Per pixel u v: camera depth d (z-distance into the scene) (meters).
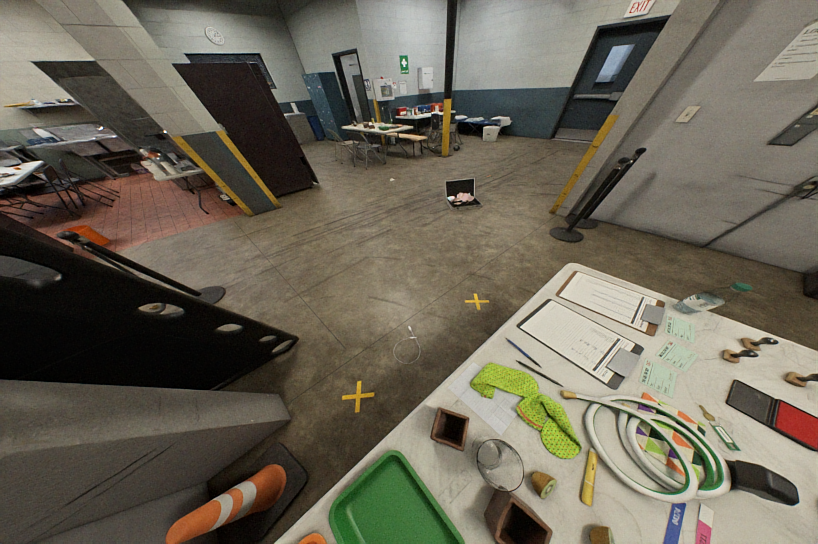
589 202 1.898
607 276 0.937
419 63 5.073
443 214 2.751
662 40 1.364
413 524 0.442
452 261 2.043
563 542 0.417
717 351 0.673
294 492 0.920
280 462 0.996
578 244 2.136
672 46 1.355
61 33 3.715
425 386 1.226
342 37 4.419
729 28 1.270
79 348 0.596
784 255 1.712
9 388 0.440
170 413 0.658
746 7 1.202
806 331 1.350
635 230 2.264
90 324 0.571
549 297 0.868
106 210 3.446
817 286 1.508
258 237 2.565
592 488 0.459
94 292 0.522
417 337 1.462
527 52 4.625
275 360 1.392
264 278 2.002
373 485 0.488
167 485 0.784
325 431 1.092
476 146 5.271
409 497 0.471
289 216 2.940
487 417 0.575
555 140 5.304
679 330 0.731
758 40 1.239
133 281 0.559
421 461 0.516
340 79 5.271
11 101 3.813
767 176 1.521
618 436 0.532
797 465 0.478
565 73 4.457
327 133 6.597
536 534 0.391
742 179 1.601
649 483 0.470
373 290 1.813
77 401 0.508
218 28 4.664
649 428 0.537
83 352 0.619
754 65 1.294
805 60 1.192
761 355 0.657
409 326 1.520
